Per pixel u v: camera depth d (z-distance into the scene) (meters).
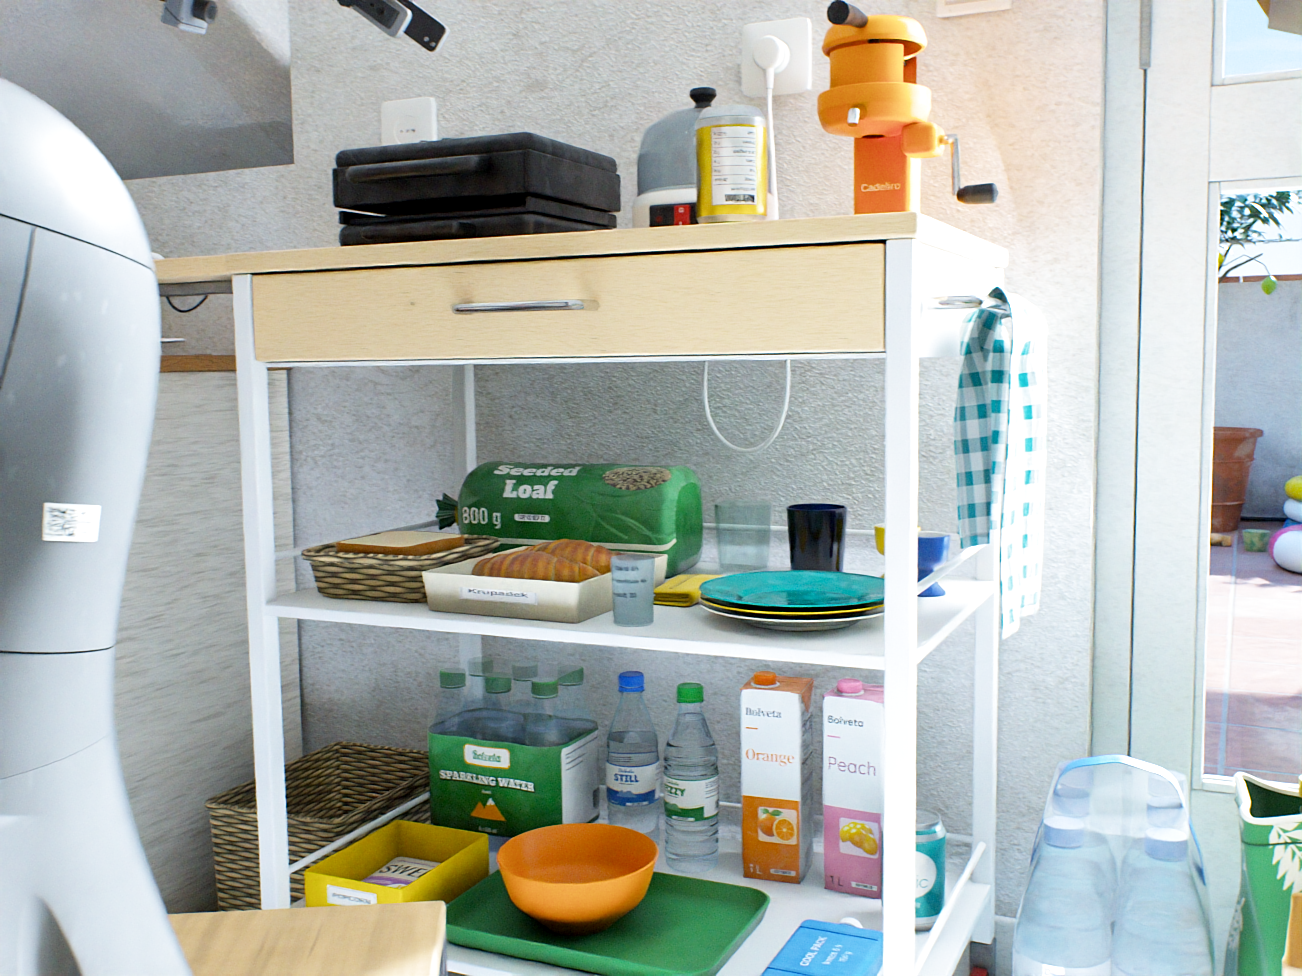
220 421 1.756
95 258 0.517
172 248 1.959
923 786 1.551
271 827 1.370
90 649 0.535
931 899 1.330
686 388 1.629
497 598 1.253
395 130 1.764
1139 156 1.429
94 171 0.527
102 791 0.544
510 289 1.186
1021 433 1.184
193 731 1.727
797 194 1.544
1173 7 1.400
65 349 0.508
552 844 1.430
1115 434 1.468
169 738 1.689
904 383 1.041
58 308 0.503
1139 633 1.479
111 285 0.525
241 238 1.902
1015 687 1.494
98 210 0.522
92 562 0.530
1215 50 1.393
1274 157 1.375
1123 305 1.451
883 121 1.256
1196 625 1.459
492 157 1.326
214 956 0.692
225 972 0.673
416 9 0.962
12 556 0.503
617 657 1.708
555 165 1.354
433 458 1.799
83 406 0.518
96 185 0.525
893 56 1.249
